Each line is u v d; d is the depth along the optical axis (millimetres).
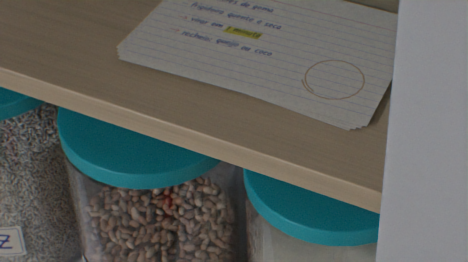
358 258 824
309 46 693
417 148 552
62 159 889
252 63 682
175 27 704
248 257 830
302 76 675
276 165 637
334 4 720
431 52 508
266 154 636
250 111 658
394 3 727
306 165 630
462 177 552
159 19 709
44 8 720
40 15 715
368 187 620
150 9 720
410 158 558
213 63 681
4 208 890
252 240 801
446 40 500
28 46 695
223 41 695
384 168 571
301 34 700
